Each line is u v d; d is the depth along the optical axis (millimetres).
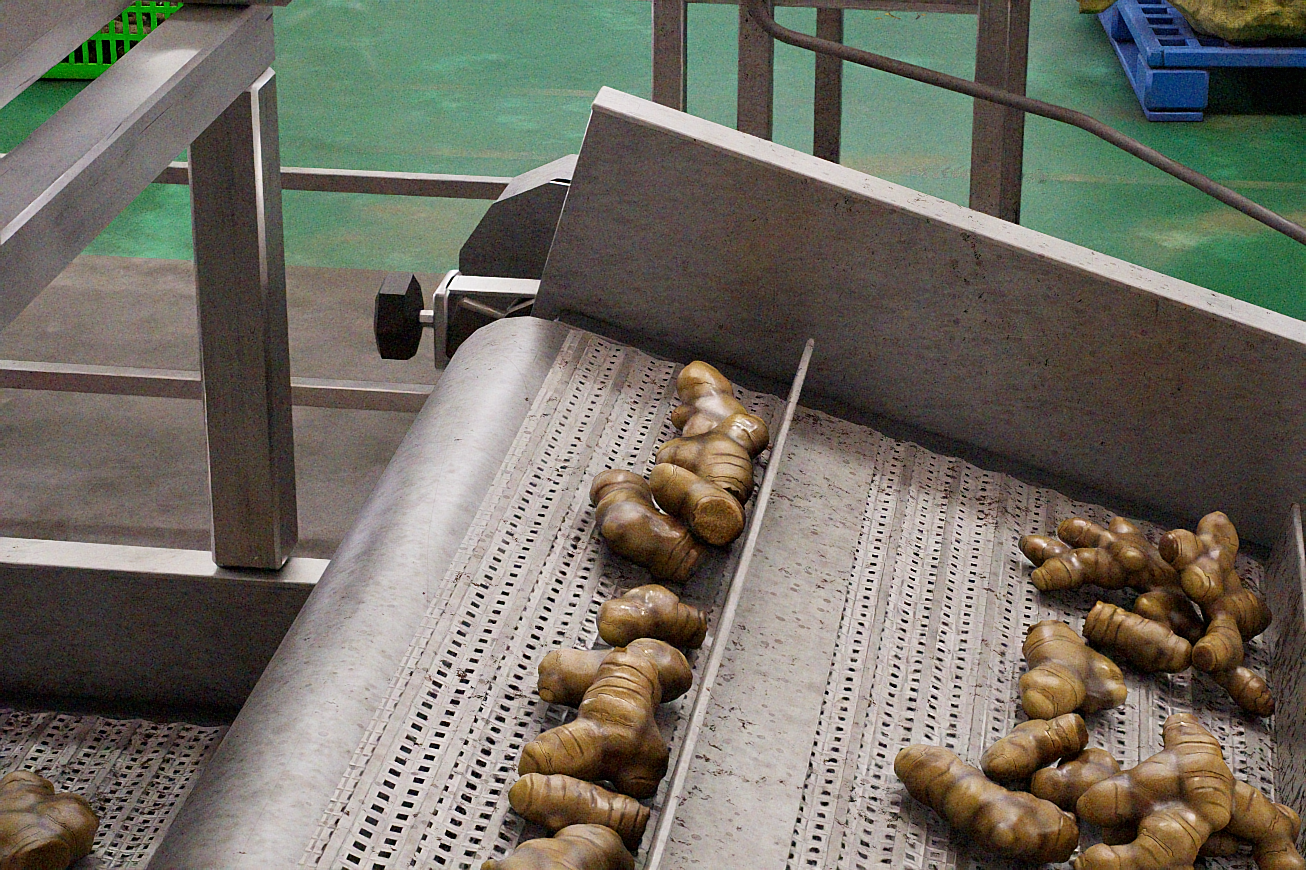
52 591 1659
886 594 1356
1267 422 1509
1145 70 5973
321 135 5906
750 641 1270
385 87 6221
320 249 5273
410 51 6480
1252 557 1516
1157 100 5975
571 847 1050
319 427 4517
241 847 1038
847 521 1404
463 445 1370
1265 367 1498
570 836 1063
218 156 1552
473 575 1259
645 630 1233
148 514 4221
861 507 1423
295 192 5572
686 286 1530
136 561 1657
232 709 1666
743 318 1532
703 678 1190
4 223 1203
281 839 1047
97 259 5225
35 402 4610
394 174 4774
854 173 1520
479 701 1169
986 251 1498
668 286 1532
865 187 1505
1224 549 1397
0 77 1310
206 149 1551
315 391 3934
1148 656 1349
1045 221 5416
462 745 1137
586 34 6609
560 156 5777
